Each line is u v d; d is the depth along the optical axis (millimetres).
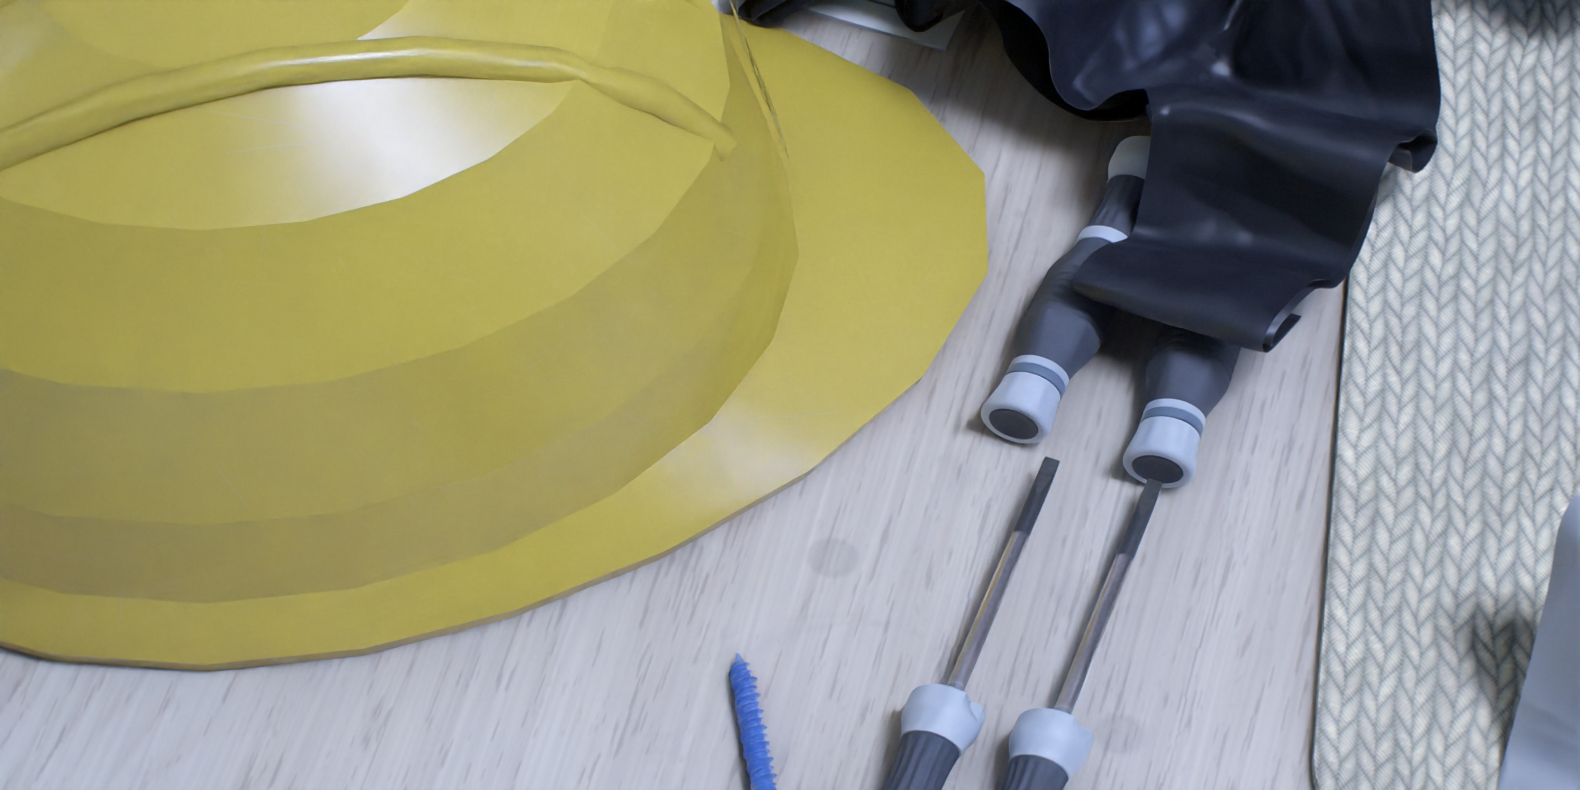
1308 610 976
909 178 1033
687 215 930
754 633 963
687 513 972
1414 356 1018
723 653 960
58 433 896
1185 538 986
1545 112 1067
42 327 882
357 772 935
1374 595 975
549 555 957
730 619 965
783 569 974
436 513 930
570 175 902
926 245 1022
